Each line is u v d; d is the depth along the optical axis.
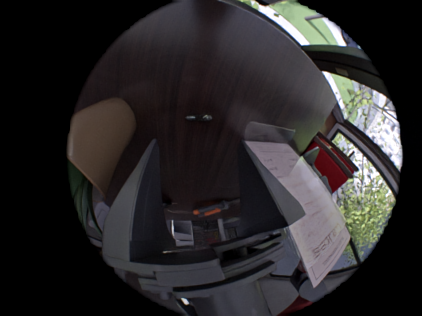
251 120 0.148
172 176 0.186
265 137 0.178
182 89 0.094
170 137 0.131
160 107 0.098
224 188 0.268
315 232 0.069
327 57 0.299
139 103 0.084
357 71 0.193
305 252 0.054
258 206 0.073
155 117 0.104
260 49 0.078
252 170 0.079
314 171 0.276
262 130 0.166
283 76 0.106
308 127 0.188
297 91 0.125
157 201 0.062
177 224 0.945
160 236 0.052
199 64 0.080
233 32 0.059
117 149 0.061
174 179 0.194
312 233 0.068
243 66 0.091
